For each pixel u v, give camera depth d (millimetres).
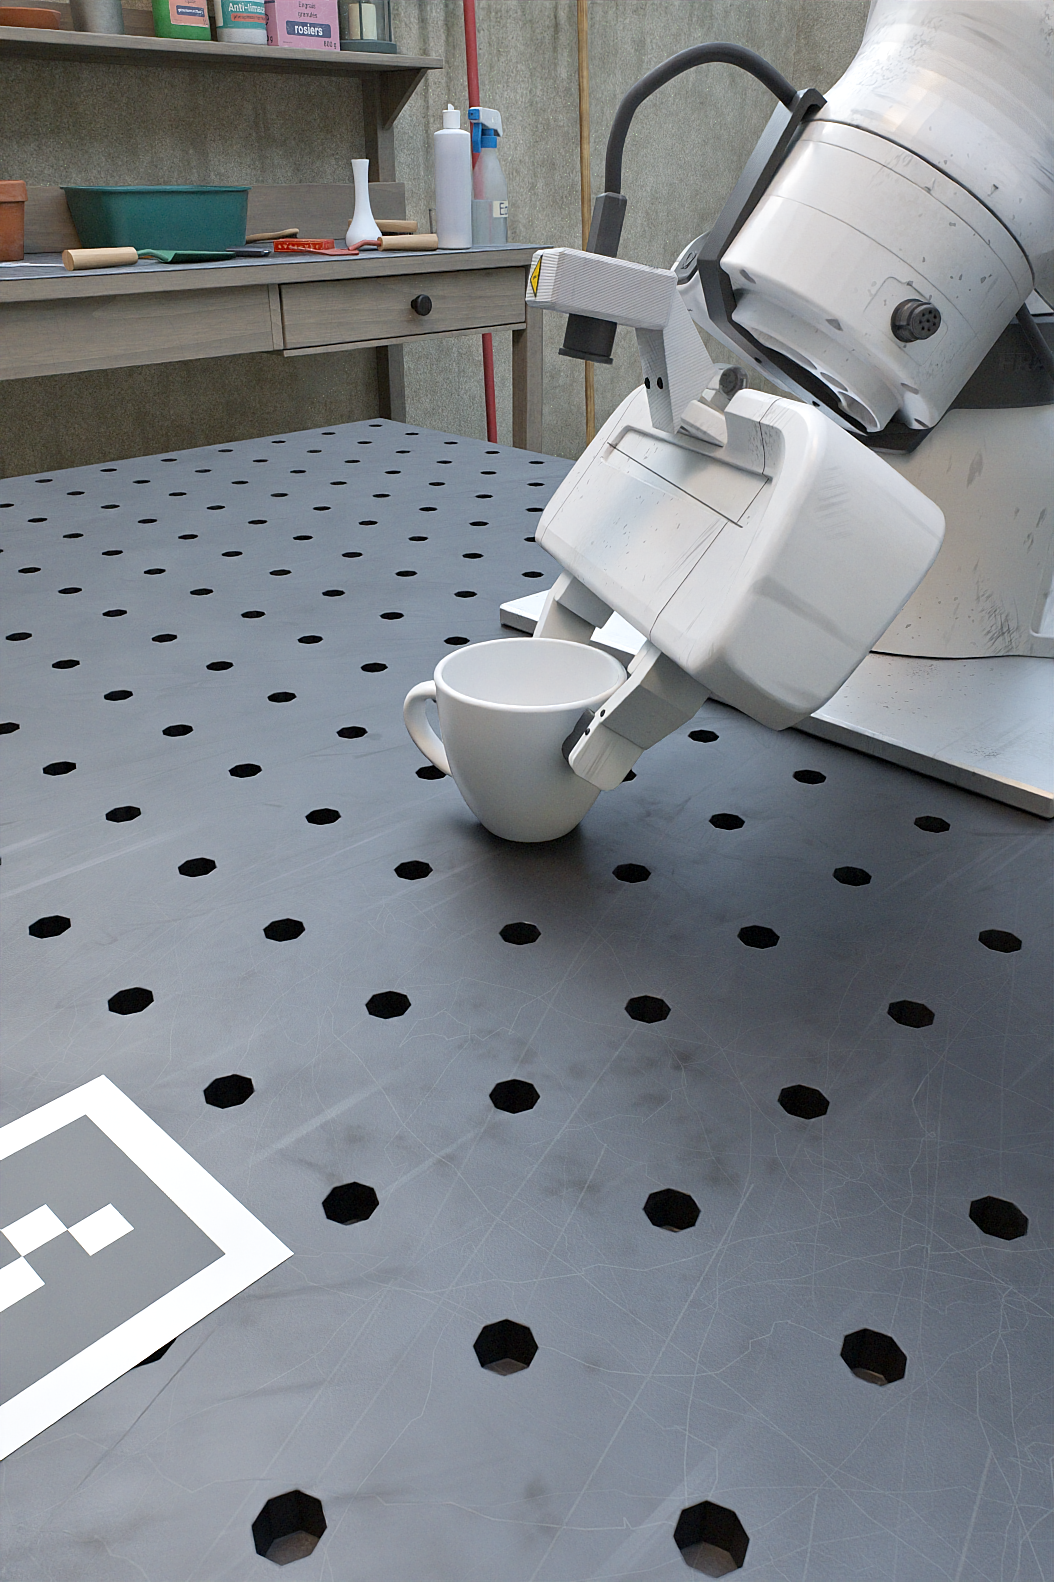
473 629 604
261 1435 222
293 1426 224
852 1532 207
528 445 2404
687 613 327
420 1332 242
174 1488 214
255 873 397
